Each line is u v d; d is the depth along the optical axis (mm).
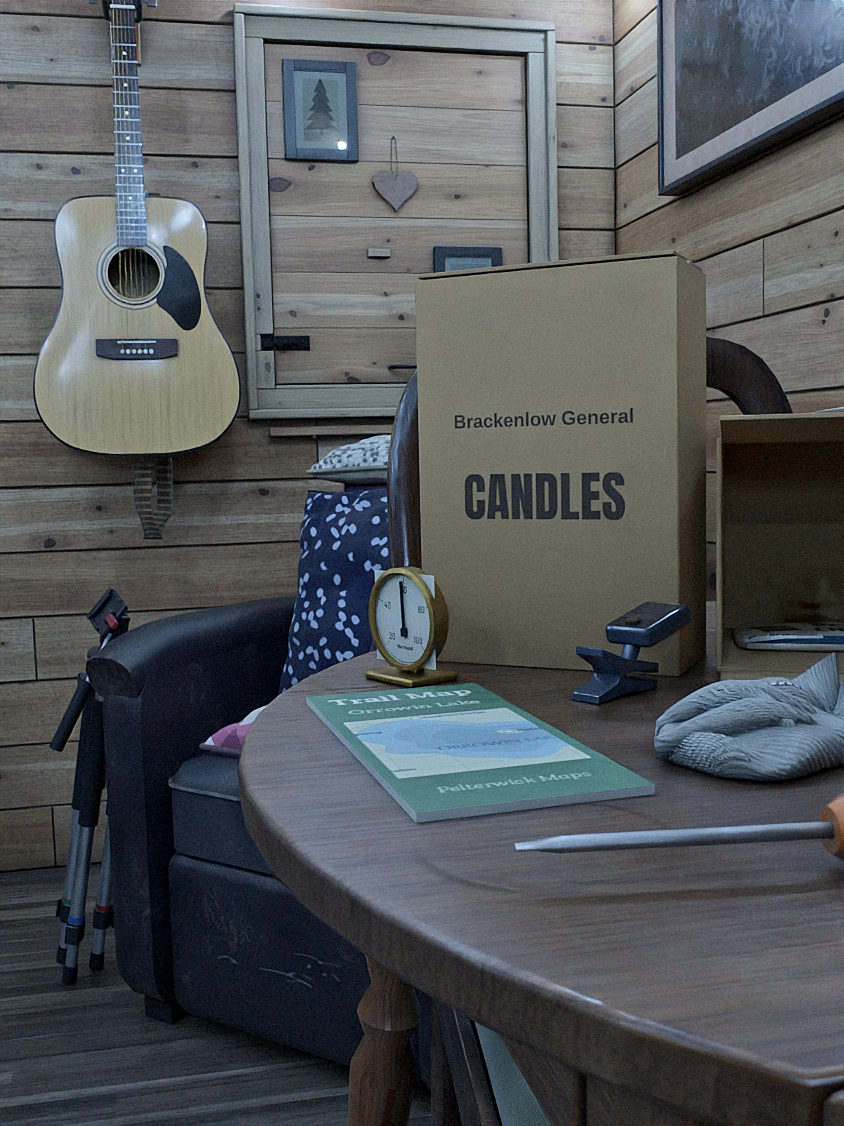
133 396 2221
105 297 2203
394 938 360
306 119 2440
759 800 466
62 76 2338
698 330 750
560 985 310
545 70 2536
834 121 1770
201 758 1727
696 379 747
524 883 383
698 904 362
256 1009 1630
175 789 1682
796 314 1892
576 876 388
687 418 725
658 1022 288
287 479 2519
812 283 1843
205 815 1653
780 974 312
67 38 2333
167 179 2401
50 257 2364
